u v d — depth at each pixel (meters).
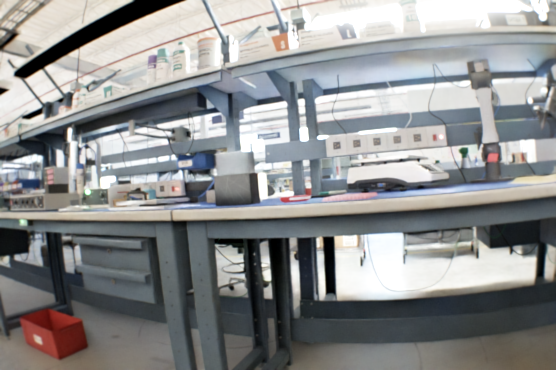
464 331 1.349
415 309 1.715
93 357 1.703
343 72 1.592
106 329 2.186
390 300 1.770
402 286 2.875
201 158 1.711
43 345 1.626
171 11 6.241
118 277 1.165
